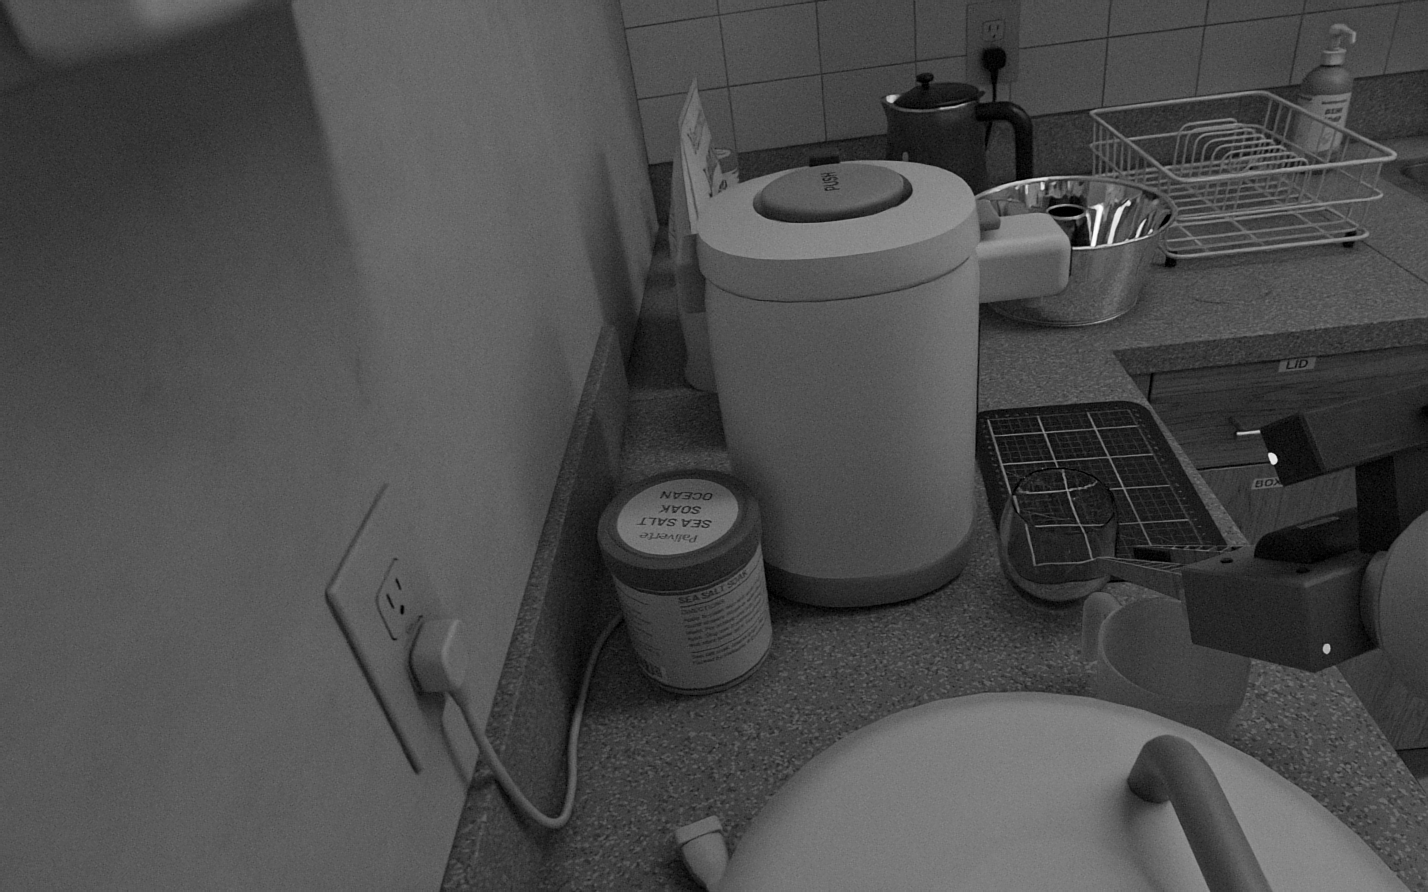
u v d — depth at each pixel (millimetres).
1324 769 564
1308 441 404
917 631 711
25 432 244
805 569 727
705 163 969
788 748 635
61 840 242
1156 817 315
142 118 303
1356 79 1427
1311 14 1375
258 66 377
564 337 850
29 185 253
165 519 296
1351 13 1373
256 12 379
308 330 398
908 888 306
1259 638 451
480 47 681
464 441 572
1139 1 1371
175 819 286
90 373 270
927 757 352
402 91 526
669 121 1484
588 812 613
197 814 296
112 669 267
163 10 93
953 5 1380
